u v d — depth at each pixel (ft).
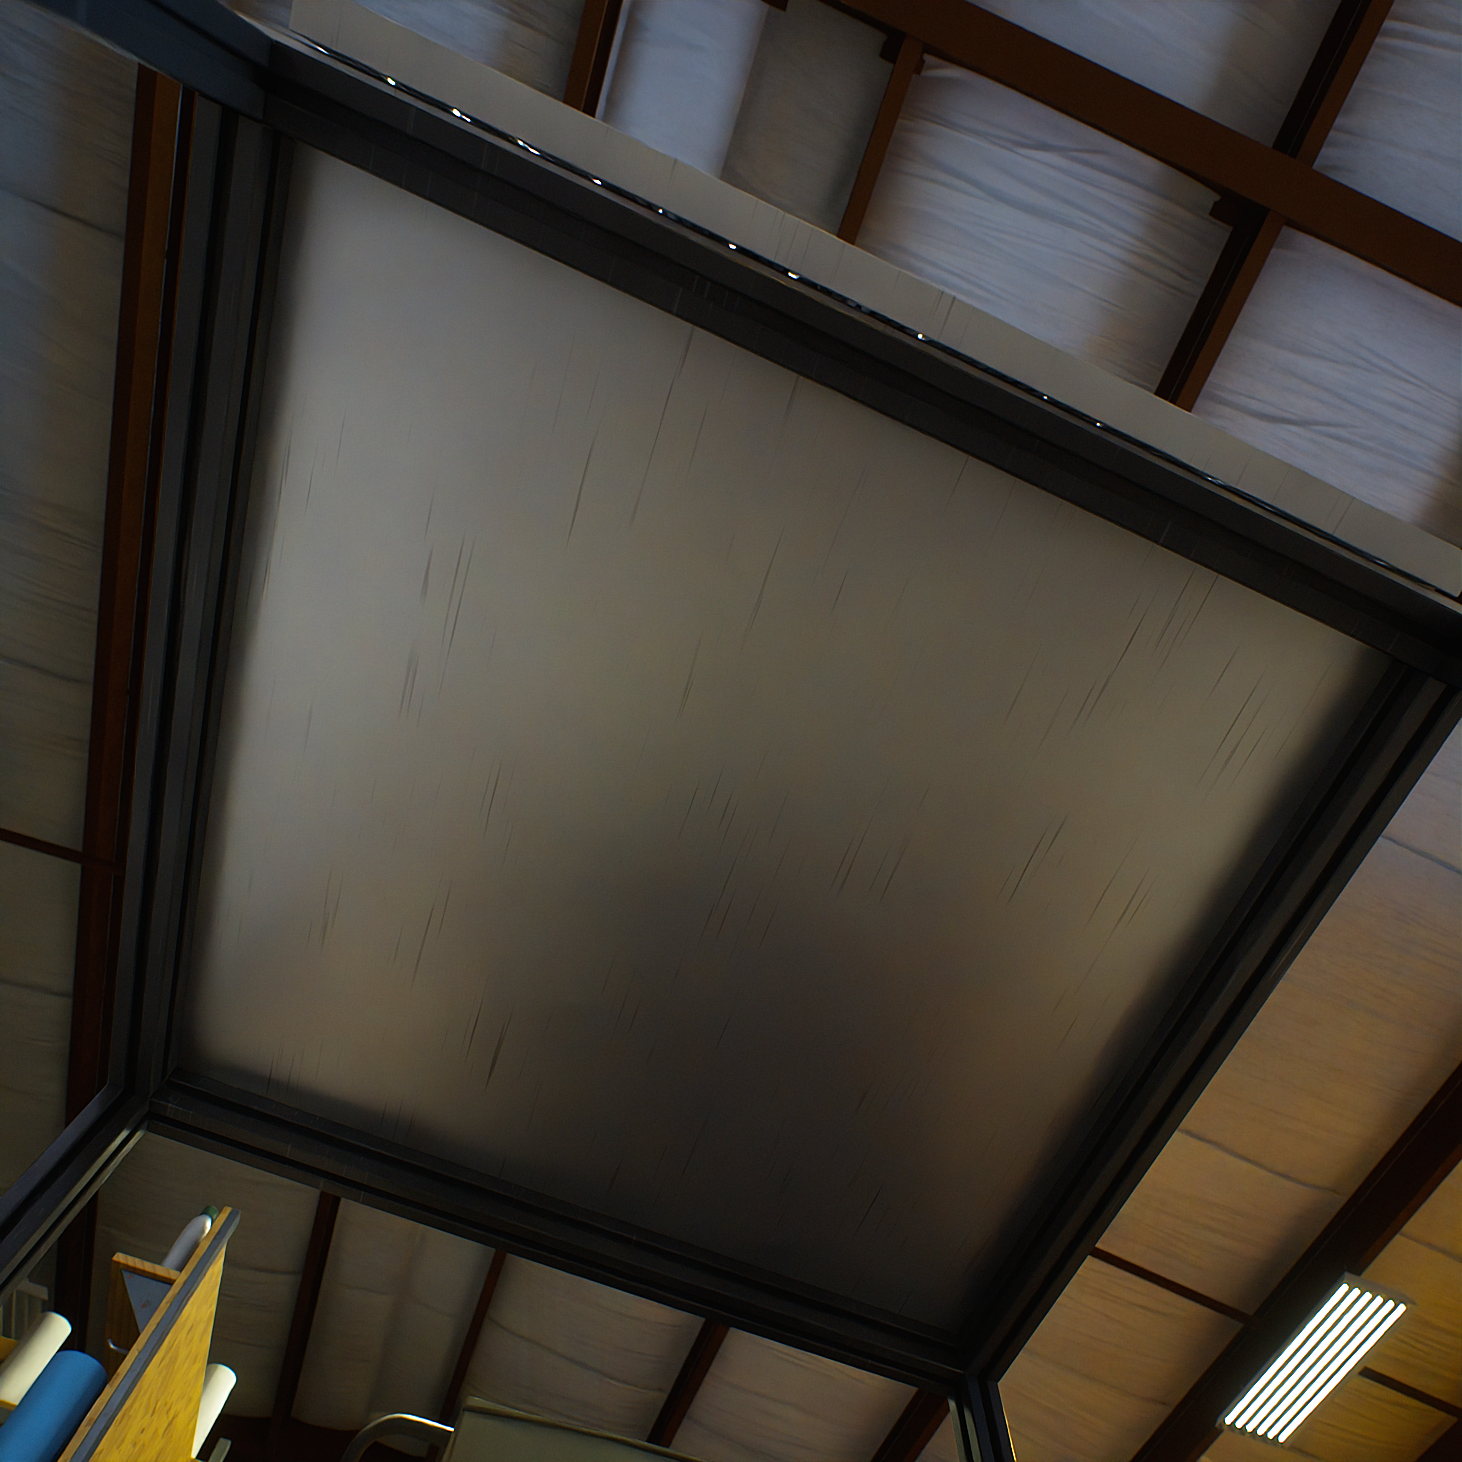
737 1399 19.151
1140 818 2.525
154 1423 6.242
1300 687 2.366
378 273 2.083
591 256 1.920
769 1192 3.105
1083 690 2.392
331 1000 2.869
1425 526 11.769
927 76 10.921
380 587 2.361
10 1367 8.986
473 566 2.330
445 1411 19.684
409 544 2.315
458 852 2.649
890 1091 2.920
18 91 10.645
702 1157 3.057
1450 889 13.276
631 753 2.510
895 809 2.543
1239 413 11.587
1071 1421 18.035
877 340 1.960
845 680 2.407
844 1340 3.154
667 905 2.689
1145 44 10.396
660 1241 3.164
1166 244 11.096
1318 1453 17.448
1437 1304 15.816
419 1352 20.223
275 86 1.906
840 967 2.748
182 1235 6.288
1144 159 10.793
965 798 2.522
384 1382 20.830
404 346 2.140
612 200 1.884
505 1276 19.040
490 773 2.549
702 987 2.795
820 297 2.067
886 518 2.246
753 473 2.218
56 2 1.301
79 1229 18.208
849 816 2.557
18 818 14.442
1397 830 13.132
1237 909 2.598
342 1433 21.404
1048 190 11.022
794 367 1.987
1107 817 2.527
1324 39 10.284
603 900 2.691
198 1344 6.703
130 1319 6.064
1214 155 9.967
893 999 2.785
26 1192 2.475
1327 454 11.570
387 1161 3.043
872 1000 2.789
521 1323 19.322
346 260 2.075
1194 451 2.105
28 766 14.086
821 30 10.902
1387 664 2.334
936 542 2.263
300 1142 2.937
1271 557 2.132
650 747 2.501
